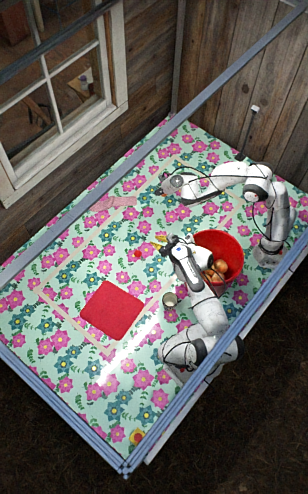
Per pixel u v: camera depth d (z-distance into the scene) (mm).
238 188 2697
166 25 2473
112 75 2355
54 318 2288
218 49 2469
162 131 1459
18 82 4124
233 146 2985
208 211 2614
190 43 2581
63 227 1279
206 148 2846
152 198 2655
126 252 2477
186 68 2755
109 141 2763
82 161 2656
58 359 2187
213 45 2473
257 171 1956
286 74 2279
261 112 2588
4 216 2364
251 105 2602
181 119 1486
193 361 1544
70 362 2180
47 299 2337
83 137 2464
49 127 2487
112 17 2045
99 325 2268
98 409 2076
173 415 1051
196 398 2108
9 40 4408
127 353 2205
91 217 2586
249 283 2394
